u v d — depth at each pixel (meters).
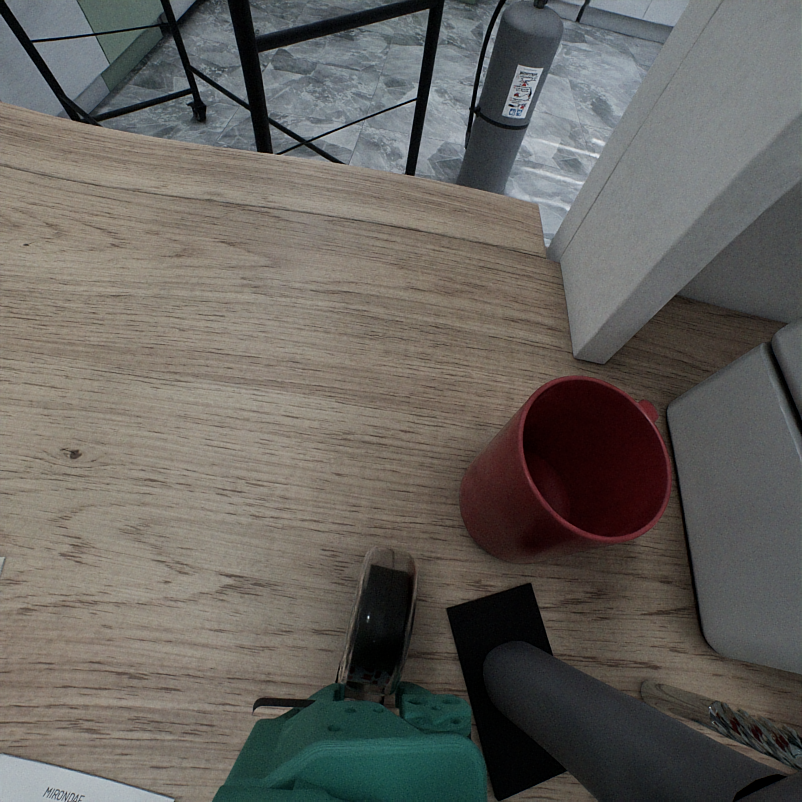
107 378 0.253
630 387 0.314
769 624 0.192
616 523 0.192
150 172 0.346
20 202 0.308
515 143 1.335
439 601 0.225
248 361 0.274
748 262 0.334
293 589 0.217
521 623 0.222
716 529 0.233
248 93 0.577
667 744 0.099
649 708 0.118
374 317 0.305
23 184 0.317
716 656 0.231
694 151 0.196
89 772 0.169
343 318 0.300
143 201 0.328
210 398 0.258
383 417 0.270
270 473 0.243
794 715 0.223
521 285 0.344
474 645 0.214
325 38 2.087
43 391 0.242
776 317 0.390
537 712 0.150
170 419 0.248
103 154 0.349
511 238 0.370
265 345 0.281
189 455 0.240
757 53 0.170
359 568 0.227
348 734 0.089
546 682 0.155
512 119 1.243
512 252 0.361
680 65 0.219
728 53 0.185
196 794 0.170
